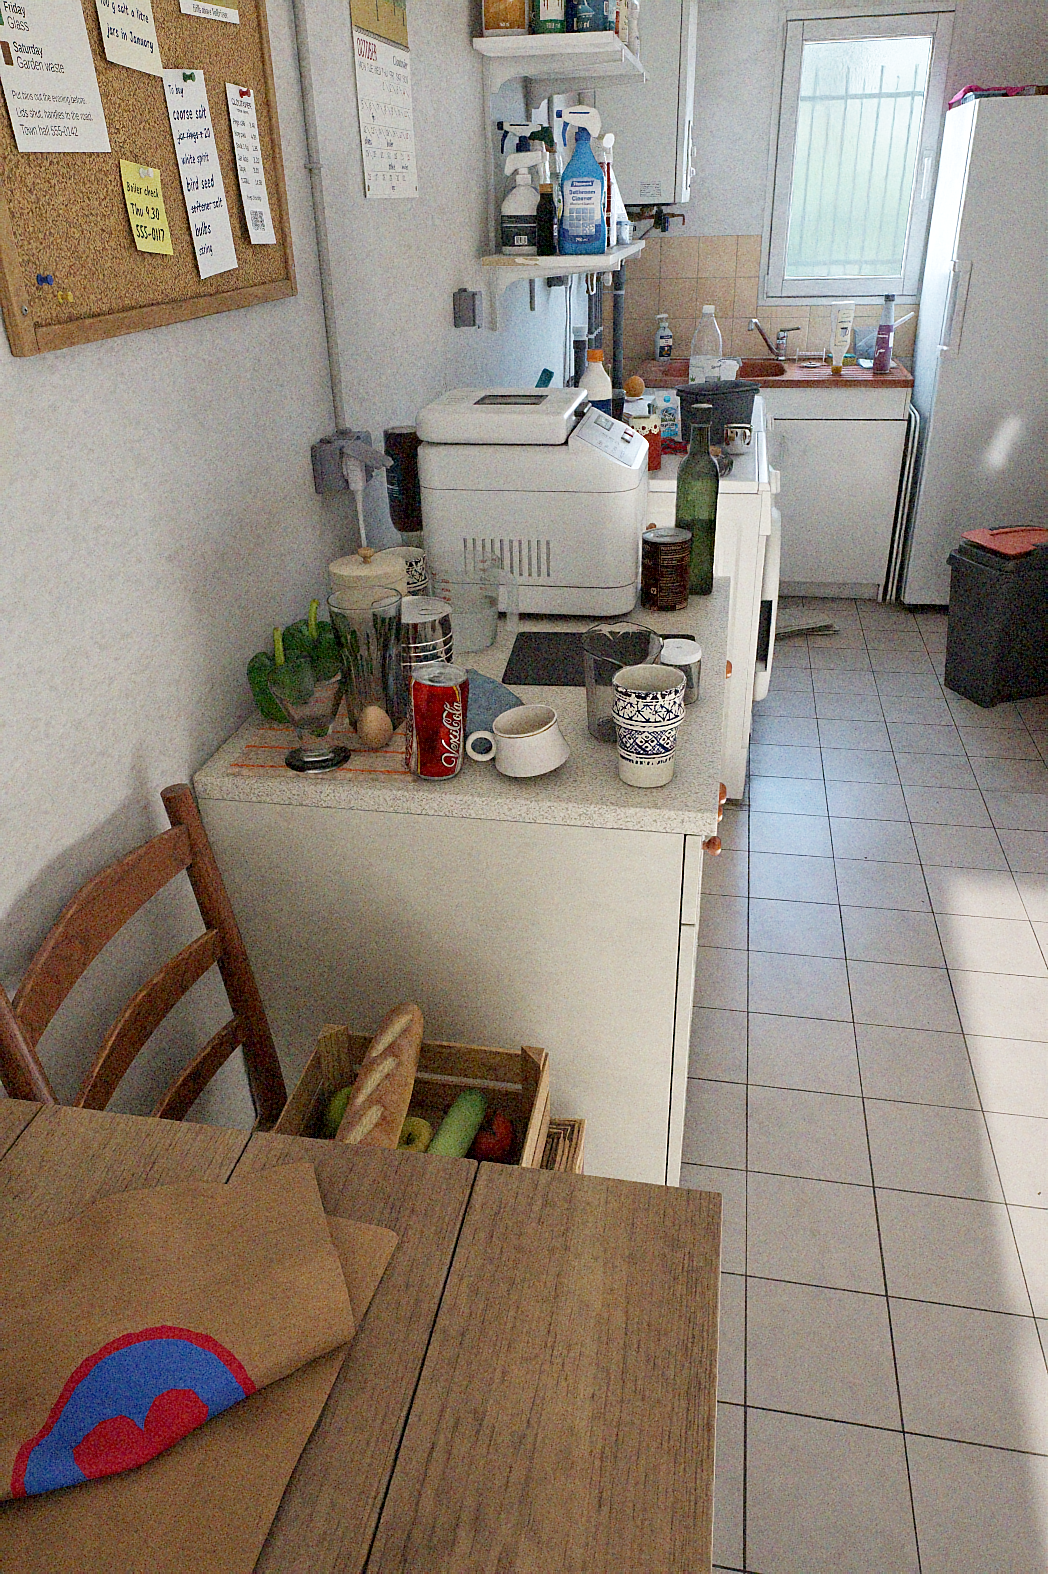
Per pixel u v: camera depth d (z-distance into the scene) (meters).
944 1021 2.116
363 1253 0.623
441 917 1.274
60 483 0.974
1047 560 3.168
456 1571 0.481
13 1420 0.535
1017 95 3.590
